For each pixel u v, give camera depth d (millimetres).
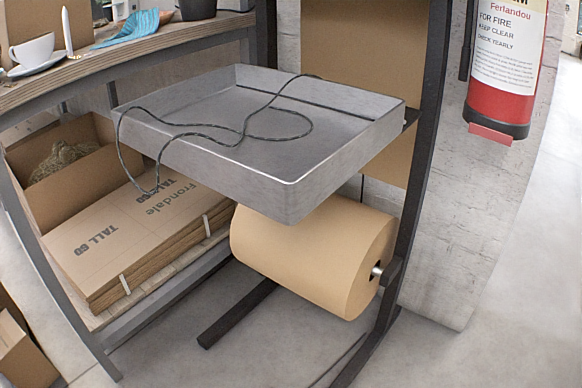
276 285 1295
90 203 1219
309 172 405
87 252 988
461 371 964
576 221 1532
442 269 1034
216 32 827
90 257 971
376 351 1065
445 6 555
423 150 726
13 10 517
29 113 543
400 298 1198
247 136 599
